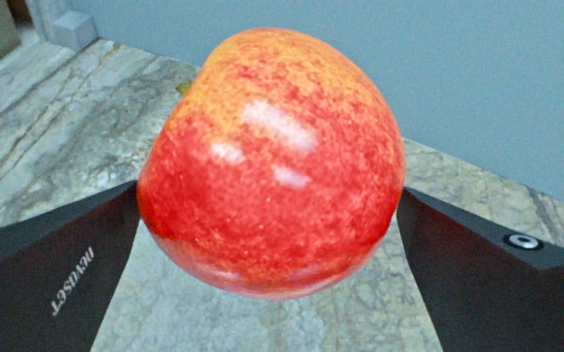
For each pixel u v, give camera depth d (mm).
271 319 282
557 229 353
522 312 60
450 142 389
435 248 89
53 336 66
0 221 307
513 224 353
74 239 73
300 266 84
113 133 382
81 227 76
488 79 322
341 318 287
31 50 463
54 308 67
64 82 426
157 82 435
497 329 66
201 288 293
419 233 96
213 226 78
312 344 273
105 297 86
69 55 459
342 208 81
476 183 381
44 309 64
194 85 83
